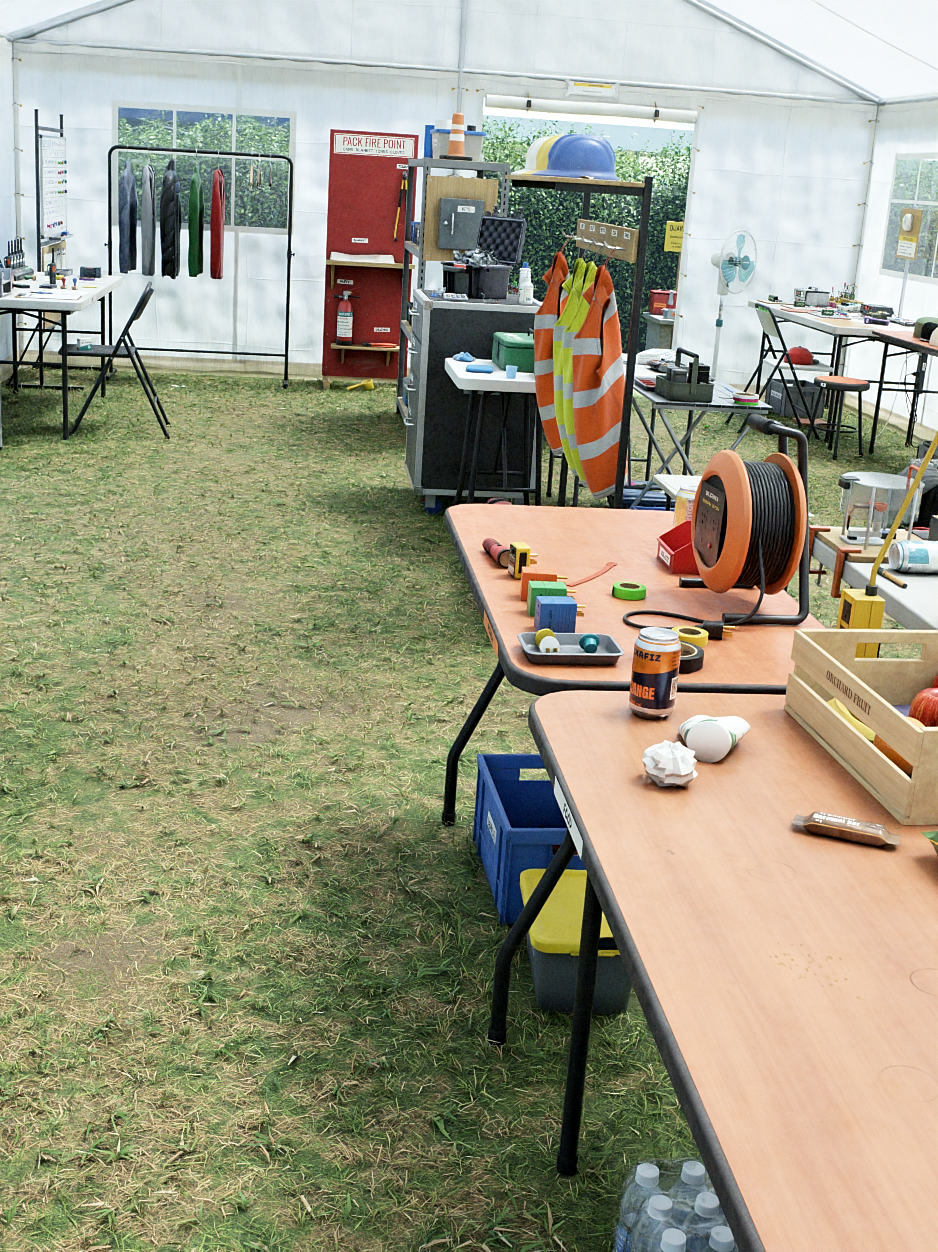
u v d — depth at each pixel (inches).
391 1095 93.76
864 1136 45.65
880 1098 47.66
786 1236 40.99
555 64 389.02
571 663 88.67
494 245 256.77
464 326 242.69
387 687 168.11
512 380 218.80
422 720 158.69
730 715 82.03
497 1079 96.18
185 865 122.59
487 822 123.74
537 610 95.06
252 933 112.47
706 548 102.16
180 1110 90.82
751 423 100.96
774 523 98.17
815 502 286.51
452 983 107.35
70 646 173.87
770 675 89.33
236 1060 96.34
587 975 82.99
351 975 107.52
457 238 299.85
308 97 383.29
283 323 400.97
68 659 170.36
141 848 125.06
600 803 69.23
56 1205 81.73
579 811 68.20
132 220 380.72
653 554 116.98
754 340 416.79
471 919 116.83
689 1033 50.73
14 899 115.07
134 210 380.88
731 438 354.95
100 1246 78.14
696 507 104.87
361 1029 100.81
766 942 57.29
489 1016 102.72
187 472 274.38
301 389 384.43
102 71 375.74
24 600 191.49
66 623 183.29
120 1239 79.49
